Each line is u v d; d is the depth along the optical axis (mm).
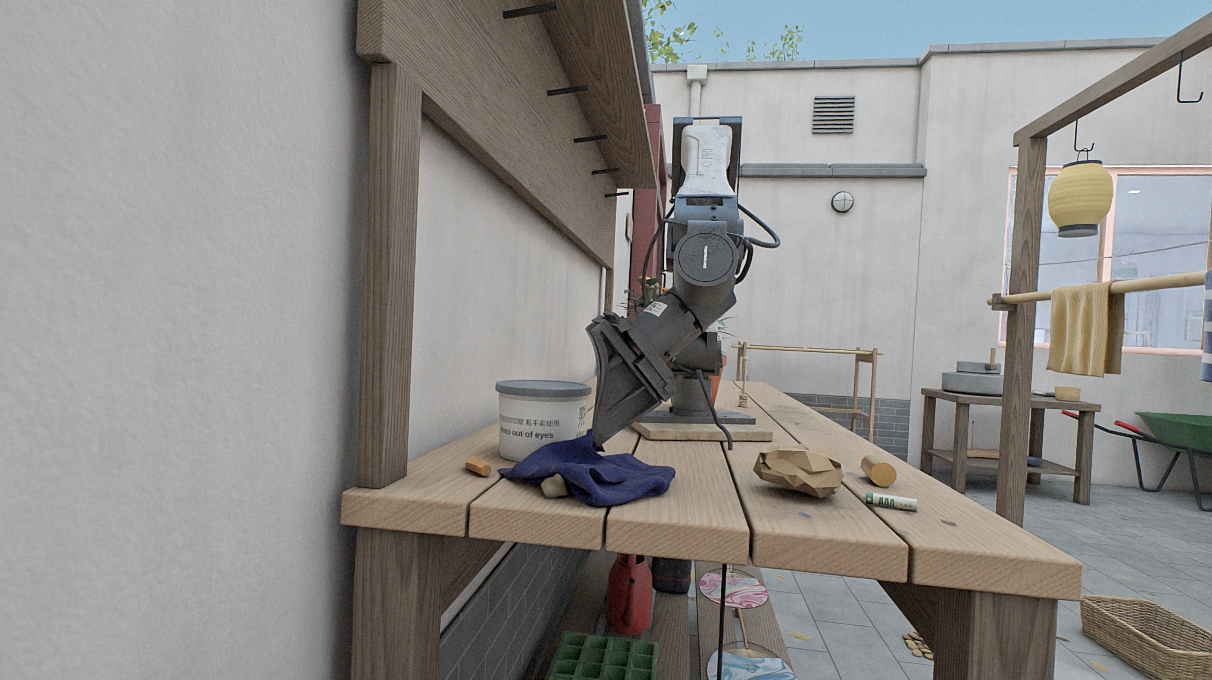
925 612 576
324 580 506
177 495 353
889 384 4470
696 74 4712
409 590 496
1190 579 2515
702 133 724
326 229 483
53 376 281
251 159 398
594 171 1512
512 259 998
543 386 658
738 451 750
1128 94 4207
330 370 498
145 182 323
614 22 961
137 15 314
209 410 373
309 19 451
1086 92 2225
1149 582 2456
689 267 499
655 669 1179
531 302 1135
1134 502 3791
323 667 511
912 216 4430
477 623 895
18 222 264
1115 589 2362
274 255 424
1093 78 4237
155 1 324
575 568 1774
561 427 628
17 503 269
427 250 671
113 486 313
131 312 318
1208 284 1602
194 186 354
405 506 485
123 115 309
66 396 287
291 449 454
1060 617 2085
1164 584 2443
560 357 1430
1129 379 4230
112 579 316
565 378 1505
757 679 1240
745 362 1239
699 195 611
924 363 4427
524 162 903
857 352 4038
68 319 286
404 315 531
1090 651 1859
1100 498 3850
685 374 892
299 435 462
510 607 1075
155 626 343
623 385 569
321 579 501
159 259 333
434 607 536
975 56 4347
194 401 362
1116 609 1983
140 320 324
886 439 4474
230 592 399
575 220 1329
